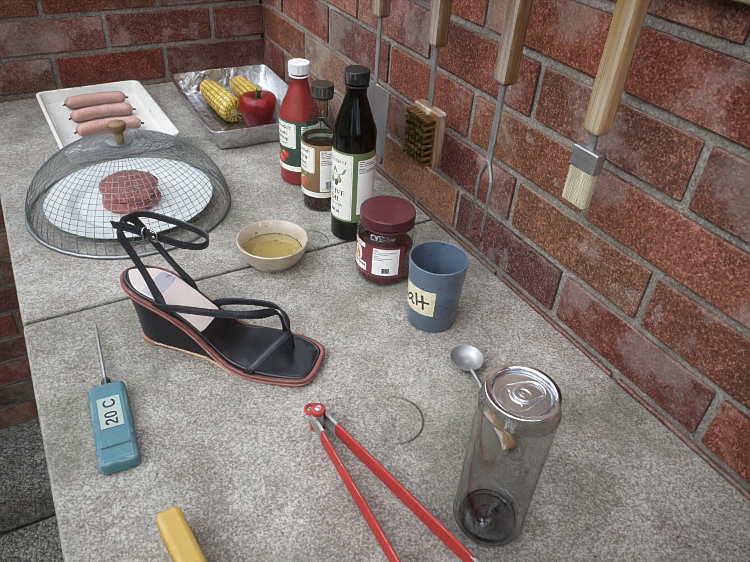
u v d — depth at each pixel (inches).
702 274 24.00
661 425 27.28
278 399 27.19
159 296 27.22
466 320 32.13
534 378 19.87
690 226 23.92
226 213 38.97
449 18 30.72
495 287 34.51
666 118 23.85
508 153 32.10
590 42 25.81
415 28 36.44
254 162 44.59
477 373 29.15
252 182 42.28
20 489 62.24
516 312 32.88
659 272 25.94
